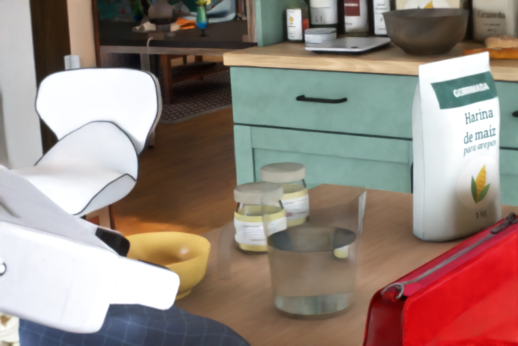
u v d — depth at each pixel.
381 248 1.235
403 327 0.692
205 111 7.153
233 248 1.265
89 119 3.485
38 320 0.426
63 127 3.503
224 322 1.039
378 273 1.153
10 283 0.420
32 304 0.423
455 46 2.858
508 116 2.512
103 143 3.365
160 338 0.931
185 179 5.401
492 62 2.556
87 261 0.429
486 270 0.777
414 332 0.701
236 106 2.973
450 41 2.690
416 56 2.708
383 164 2.749
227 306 1.081
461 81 1.237
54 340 0.914
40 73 4.035
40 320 0.426
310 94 2.824
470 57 1.268
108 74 3.459
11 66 4.148
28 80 4.105
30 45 4.059
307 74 2.816
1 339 0.791
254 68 2.911
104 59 6.261
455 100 1.216
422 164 1.237
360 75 2.724
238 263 1.211
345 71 2.764
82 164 3.272
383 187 2.764
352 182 2.815
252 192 1.227
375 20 3.068
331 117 2.801
